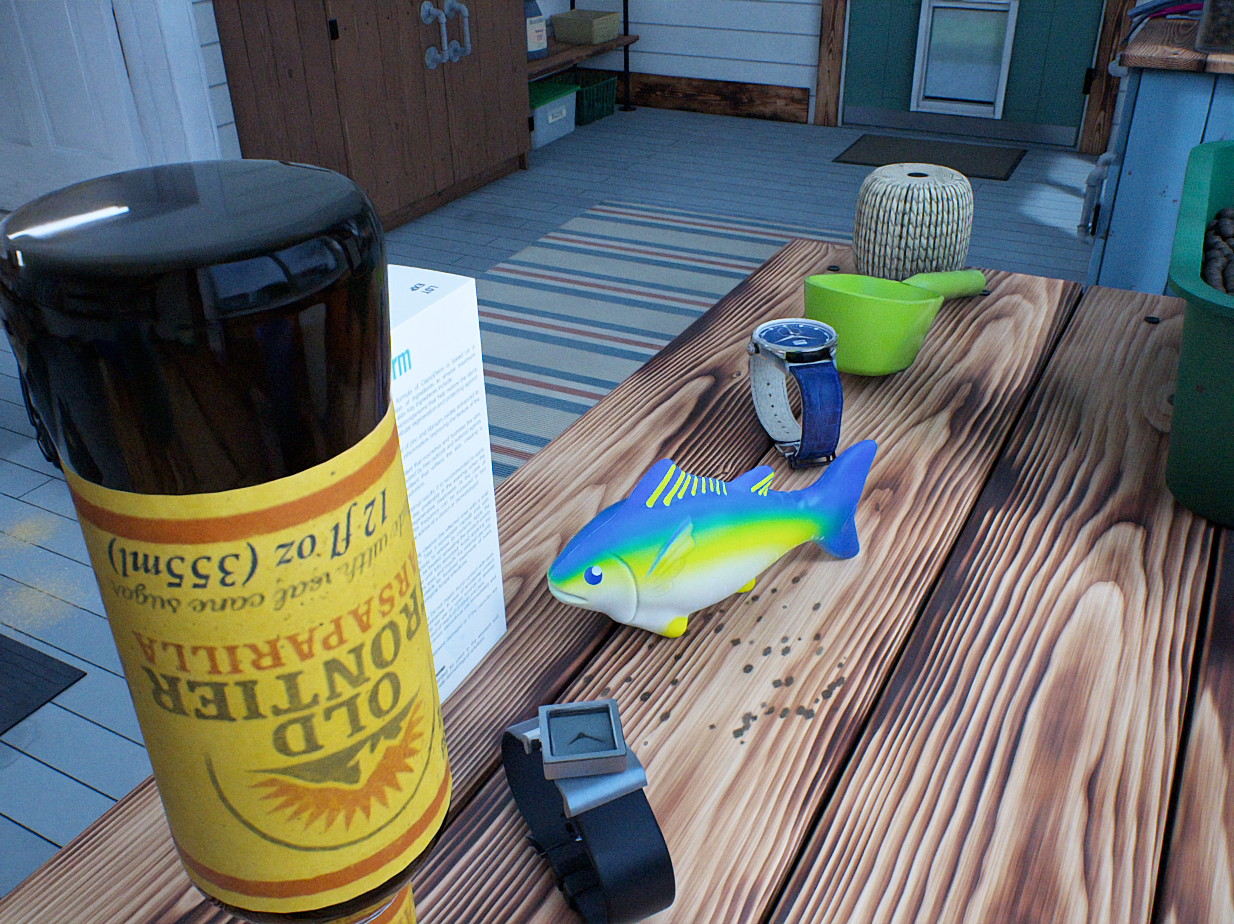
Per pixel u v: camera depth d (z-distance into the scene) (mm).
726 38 4573
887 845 357
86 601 1904
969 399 617
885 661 433
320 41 3086
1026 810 368
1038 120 4147
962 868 349
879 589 472
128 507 183
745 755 392
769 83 4573
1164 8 1965
